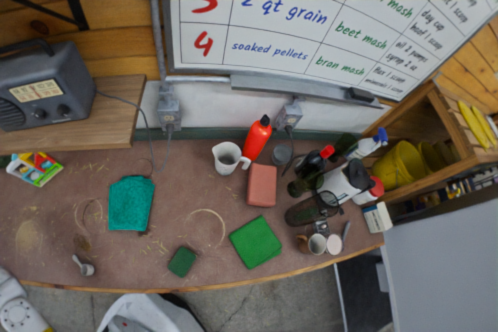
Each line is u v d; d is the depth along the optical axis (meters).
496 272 0.363
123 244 0.566
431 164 1.007
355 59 0.493
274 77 0.542
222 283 0.597
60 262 0.465
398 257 0.831
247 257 0.644
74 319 0.900
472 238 0.477
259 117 0.747
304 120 0.804
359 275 1.375
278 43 0.435
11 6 0.175
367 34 0.408
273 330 1.250
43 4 0.207
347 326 1.167
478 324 0.370
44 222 0.497
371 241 0.796
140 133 0.690
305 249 0.651
